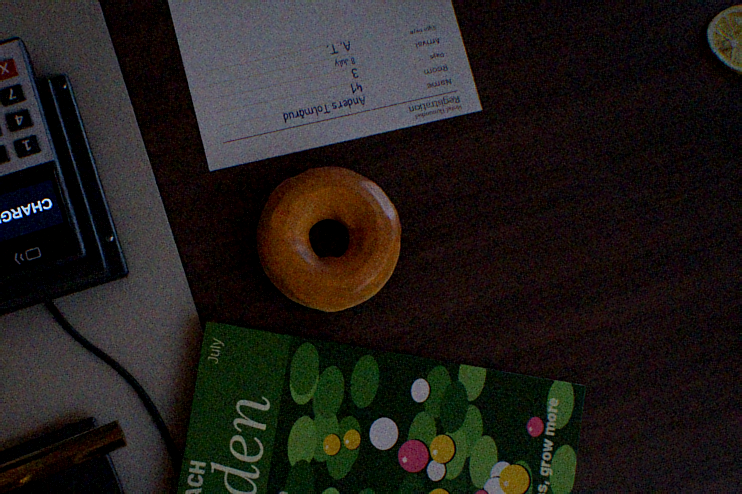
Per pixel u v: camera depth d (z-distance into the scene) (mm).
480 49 623
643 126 620
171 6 621
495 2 626
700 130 620
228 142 614
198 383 586
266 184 613
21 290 568
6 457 584
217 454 582
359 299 580
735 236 614
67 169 582
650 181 617
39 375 600
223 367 587
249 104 617
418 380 593
